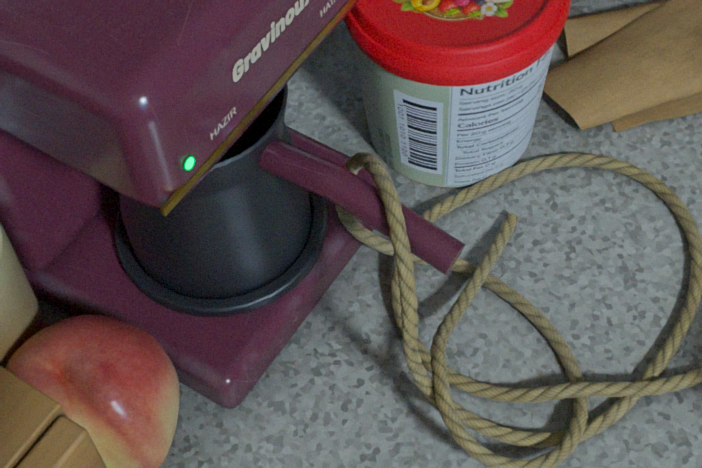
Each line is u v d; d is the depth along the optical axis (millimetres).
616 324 599
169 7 421
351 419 576
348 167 536
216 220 534
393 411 577
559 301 608
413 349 523
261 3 435
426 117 598
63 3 424
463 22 568
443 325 572
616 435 565
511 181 652
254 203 537
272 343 576
